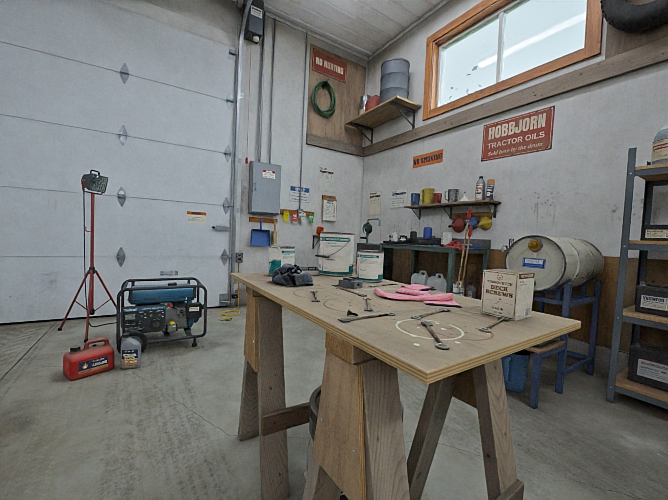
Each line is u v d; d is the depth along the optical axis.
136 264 3.040
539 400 1.730
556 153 2.397
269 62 3.700
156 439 1.266
